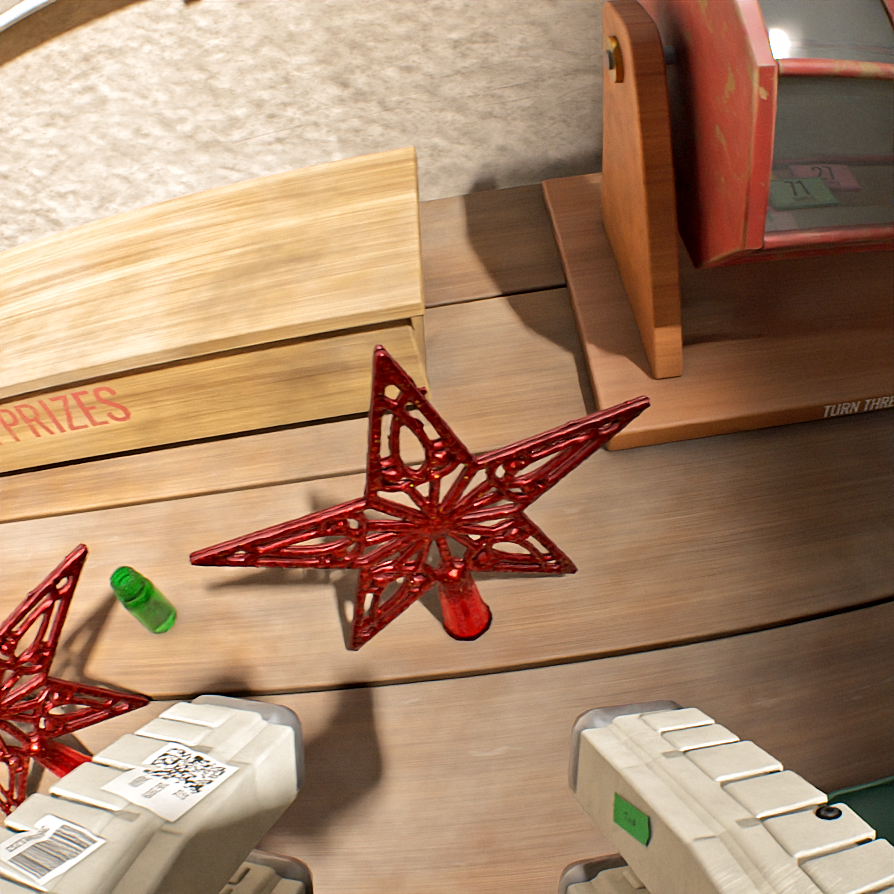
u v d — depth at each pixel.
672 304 0.440
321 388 0.479
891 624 0.367
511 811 0.346
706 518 0.427
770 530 0.415
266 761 0.104
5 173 0.653
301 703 0.396
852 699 0.347
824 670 0.360
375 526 0.324
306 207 0.501
